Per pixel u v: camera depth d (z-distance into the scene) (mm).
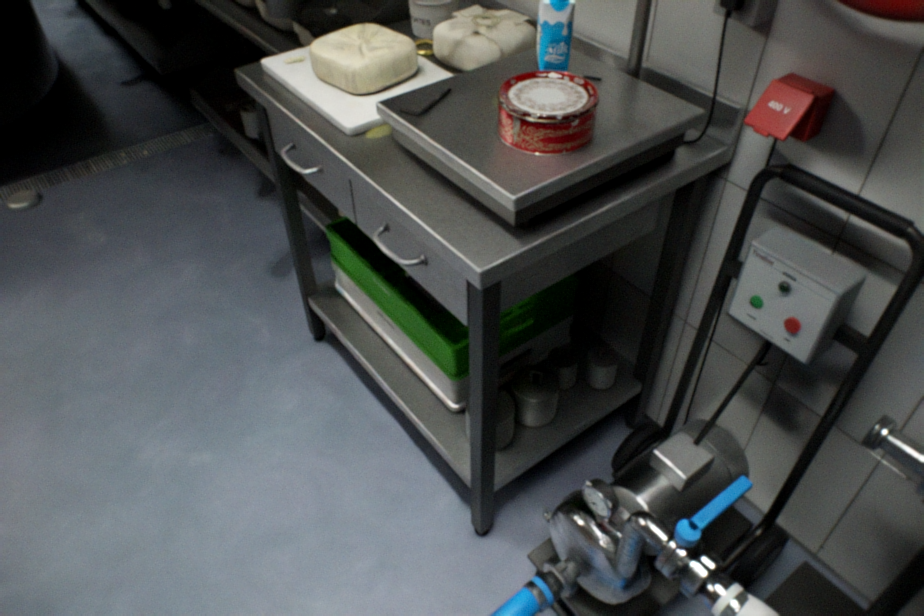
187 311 2286
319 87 1474
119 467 1844
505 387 1773
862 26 1064
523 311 1642
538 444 1643
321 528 1708
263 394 2023
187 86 3504
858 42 1078
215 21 2455
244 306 2301
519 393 1629
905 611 1488
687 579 1071
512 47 1498
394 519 1724
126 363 2119
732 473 1439
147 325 2240
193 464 1849
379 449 1878
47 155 3024
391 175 1256
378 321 1881
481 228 1136
